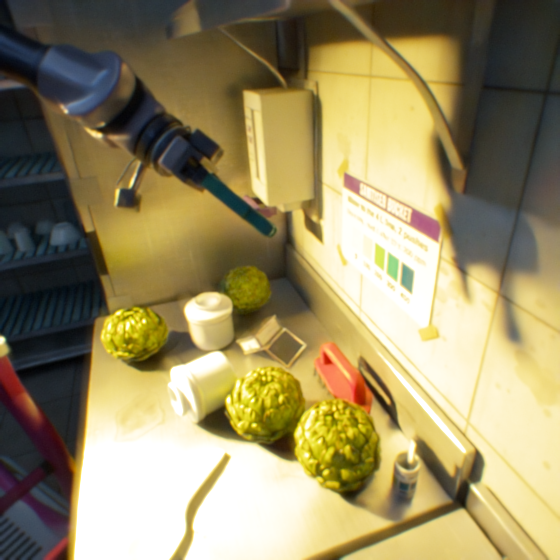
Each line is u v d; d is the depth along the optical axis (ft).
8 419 6.451
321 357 2.614
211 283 3.716
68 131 2.826
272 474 2.108
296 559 1.756
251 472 2.125
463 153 1.502
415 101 1.710
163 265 3.491
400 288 2.112
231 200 1.565
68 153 2.892
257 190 2.999
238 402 2.181
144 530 1.886
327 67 2.375
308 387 2.621
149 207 3.234
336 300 2.863
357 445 1.904
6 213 7.192
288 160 2.722
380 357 2.354
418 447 2.155
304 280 3.370
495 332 1.555
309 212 3.080
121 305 3.520
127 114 1.597
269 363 2.839
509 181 1.351
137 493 2.061
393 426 2.322
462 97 1.465
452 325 1.791
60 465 2.882
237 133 3.192
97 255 3.287
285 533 1.851
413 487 1.922
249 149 2.977
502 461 1.670
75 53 1.565
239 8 1.078
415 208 1.849
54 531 3.917
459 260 1.661
